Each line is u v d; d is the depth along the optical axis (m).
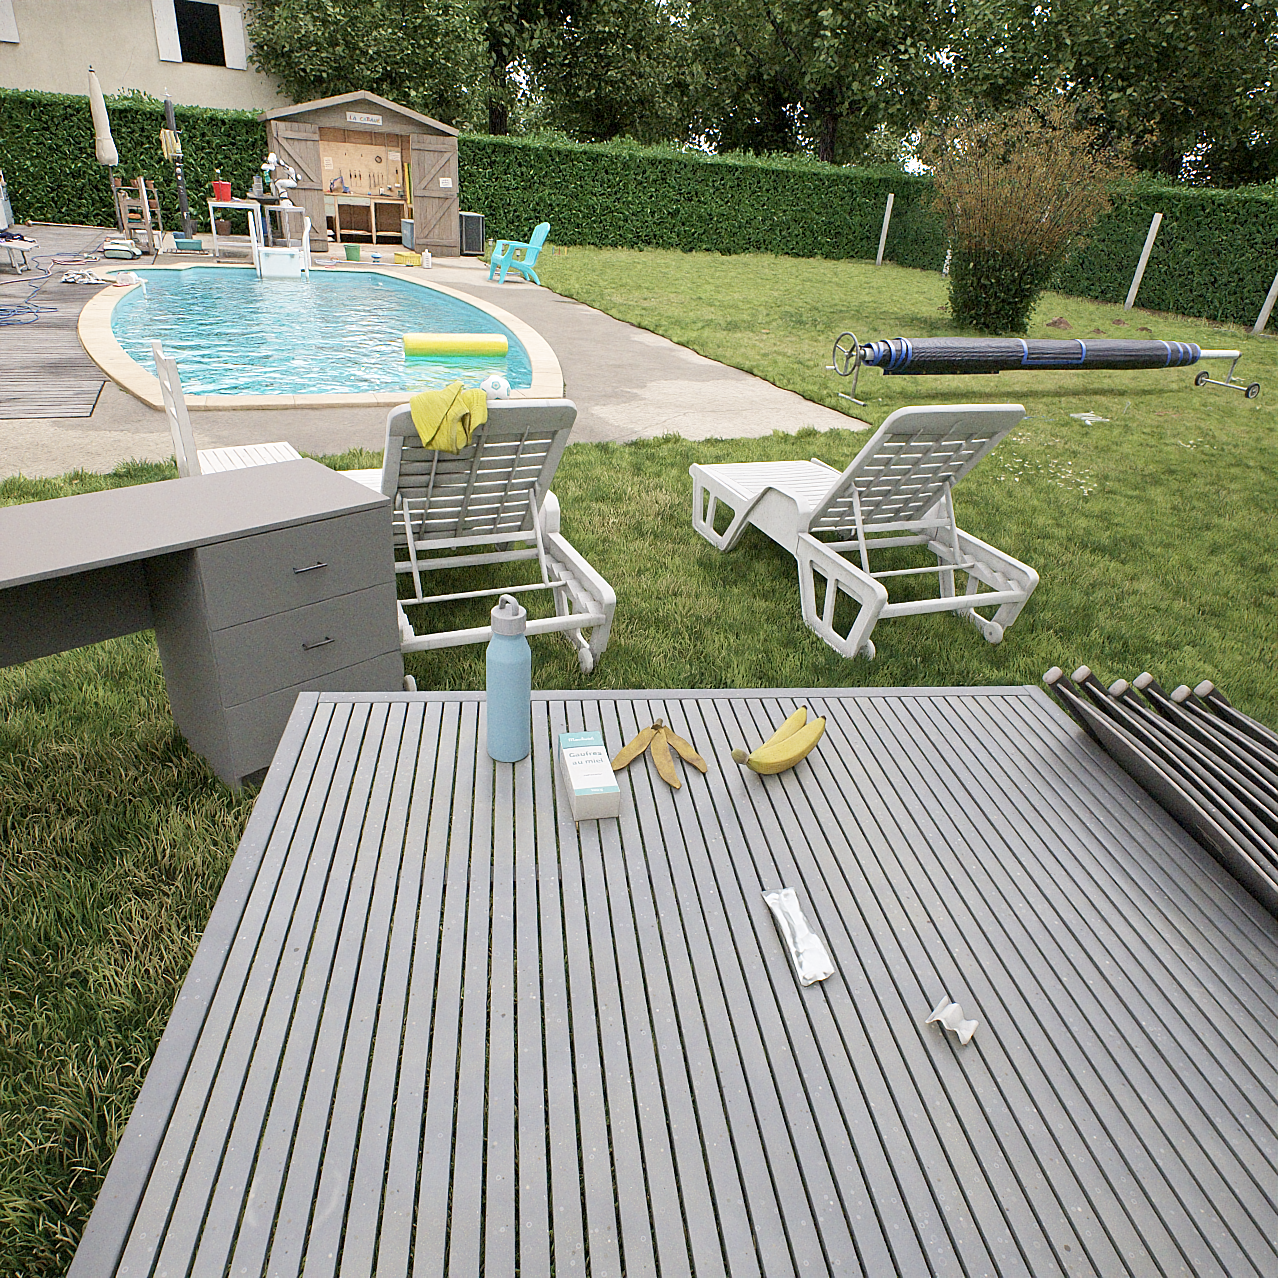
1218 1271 0.745
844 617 3.555
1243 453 6.549
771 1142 0.817
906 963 1.021
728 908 1.078
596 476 4.990
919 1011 0.962
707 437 5.847
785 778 1.325
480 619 3.319
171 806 2.227
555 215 19.466
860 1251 0.739
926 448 3.236
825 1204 0.771
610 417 6.299
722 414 6.633
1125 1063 0.922
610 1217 0.748
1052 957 1.046
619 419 6.266
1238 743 1.434
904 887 1.133
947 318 12.680
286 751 1.294
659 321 10.545
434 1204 0.747
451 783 1.257
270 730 2.294
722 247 21.347
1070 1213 0.779
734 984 0.976
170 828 2.189
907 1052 0.914
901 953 1.034
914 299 15.199
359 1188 0.754
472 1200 0.752
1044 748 1.451
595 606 2.915
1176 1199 0.798
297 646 2.260
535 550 3.331
